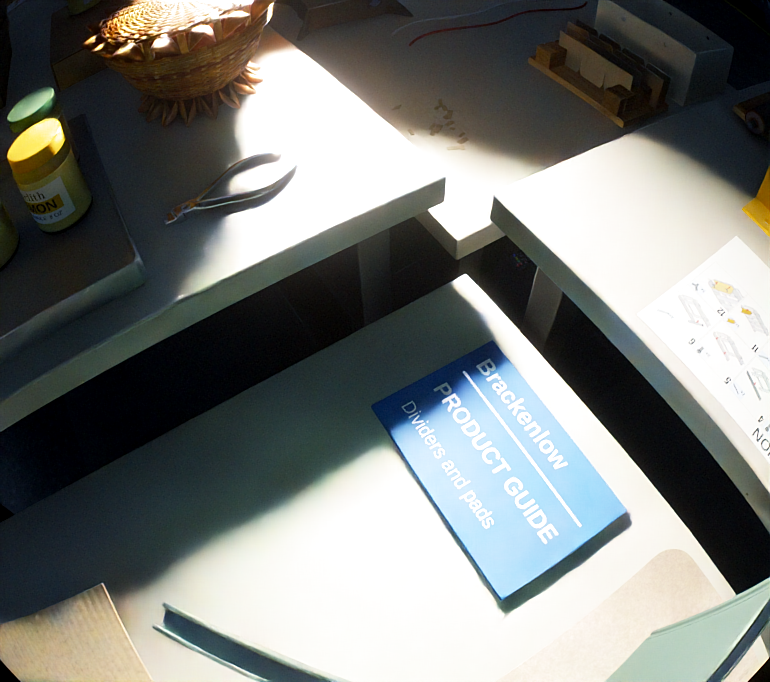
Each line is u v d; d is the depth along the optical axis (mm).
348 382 533
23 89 724
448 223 643
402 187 532
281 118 602
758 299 451
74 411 1186
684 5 2975
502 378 524
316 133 583
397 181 537
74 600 394
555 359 710
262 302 1344
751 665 333
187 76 542
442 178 540
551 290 589
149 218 521
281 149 570
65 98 677
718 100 642
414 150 563
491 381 523
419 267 1392
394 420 503
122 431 1159
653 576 415
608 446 488
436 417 504
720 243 490
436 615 413
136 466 486
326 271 1391
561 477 468
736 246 488
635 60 767
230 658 216
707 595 397
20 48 857
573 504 454
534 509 454
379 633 406
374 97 789
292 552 444
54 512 457
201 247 497
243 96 632
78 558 433
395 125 749
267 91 636
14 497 1257
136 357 1265
